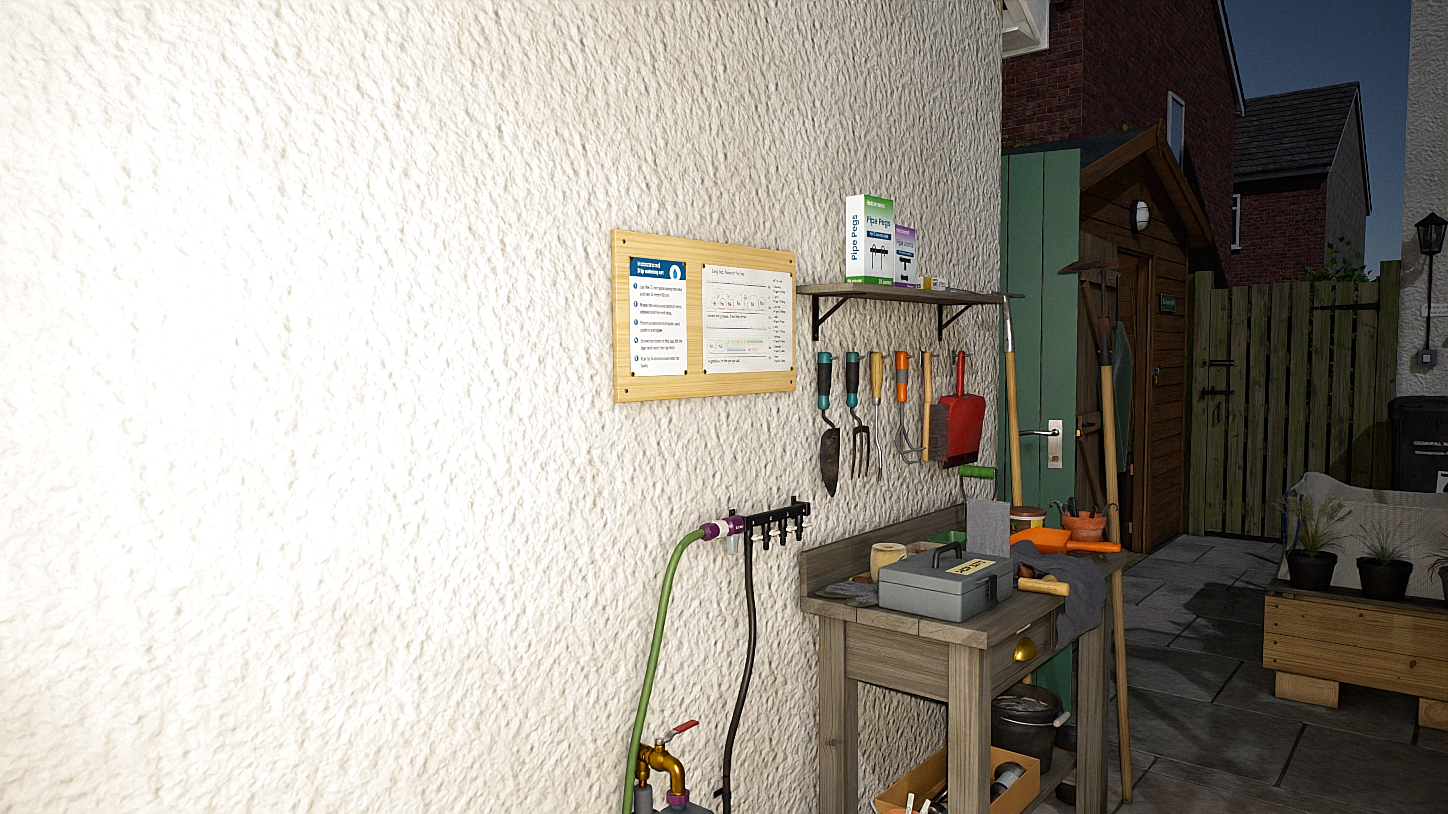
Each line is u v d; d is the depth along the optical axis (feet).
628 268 5.297
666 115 5.550
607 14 5.154
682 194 5.685
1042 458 9.818
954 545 6.578
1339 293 19.260
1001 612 6.294
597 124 5.127
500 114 4.625
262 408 3.776
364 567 4.149
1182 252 20.890
